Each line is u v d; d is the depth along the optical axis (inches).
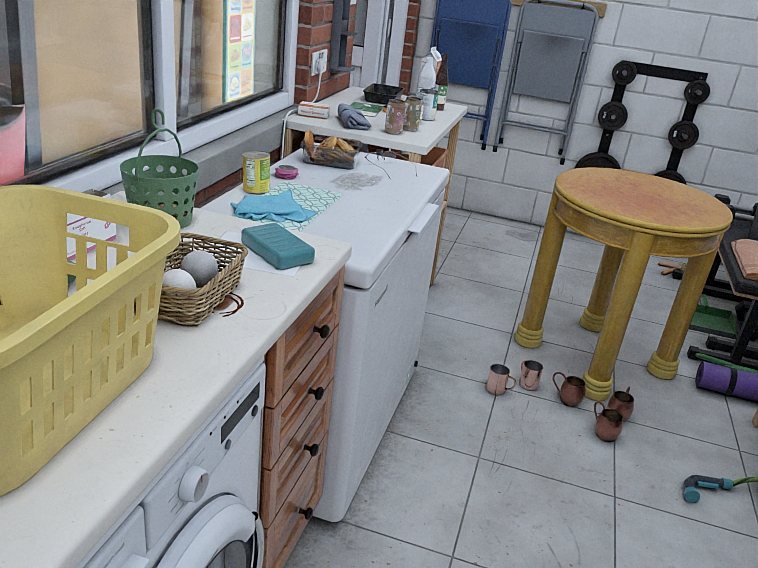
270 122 95.91
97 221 53.53
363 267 62.21
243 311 48.14
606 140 158.38
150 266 37.03
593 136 159.09
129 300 35.97
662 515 85.47
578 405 104.54
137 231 40.72
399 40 157.84
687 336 128.24
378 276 66.54
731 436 101.79
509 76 157.02
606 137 158.11
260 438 53.14
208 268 48.49
